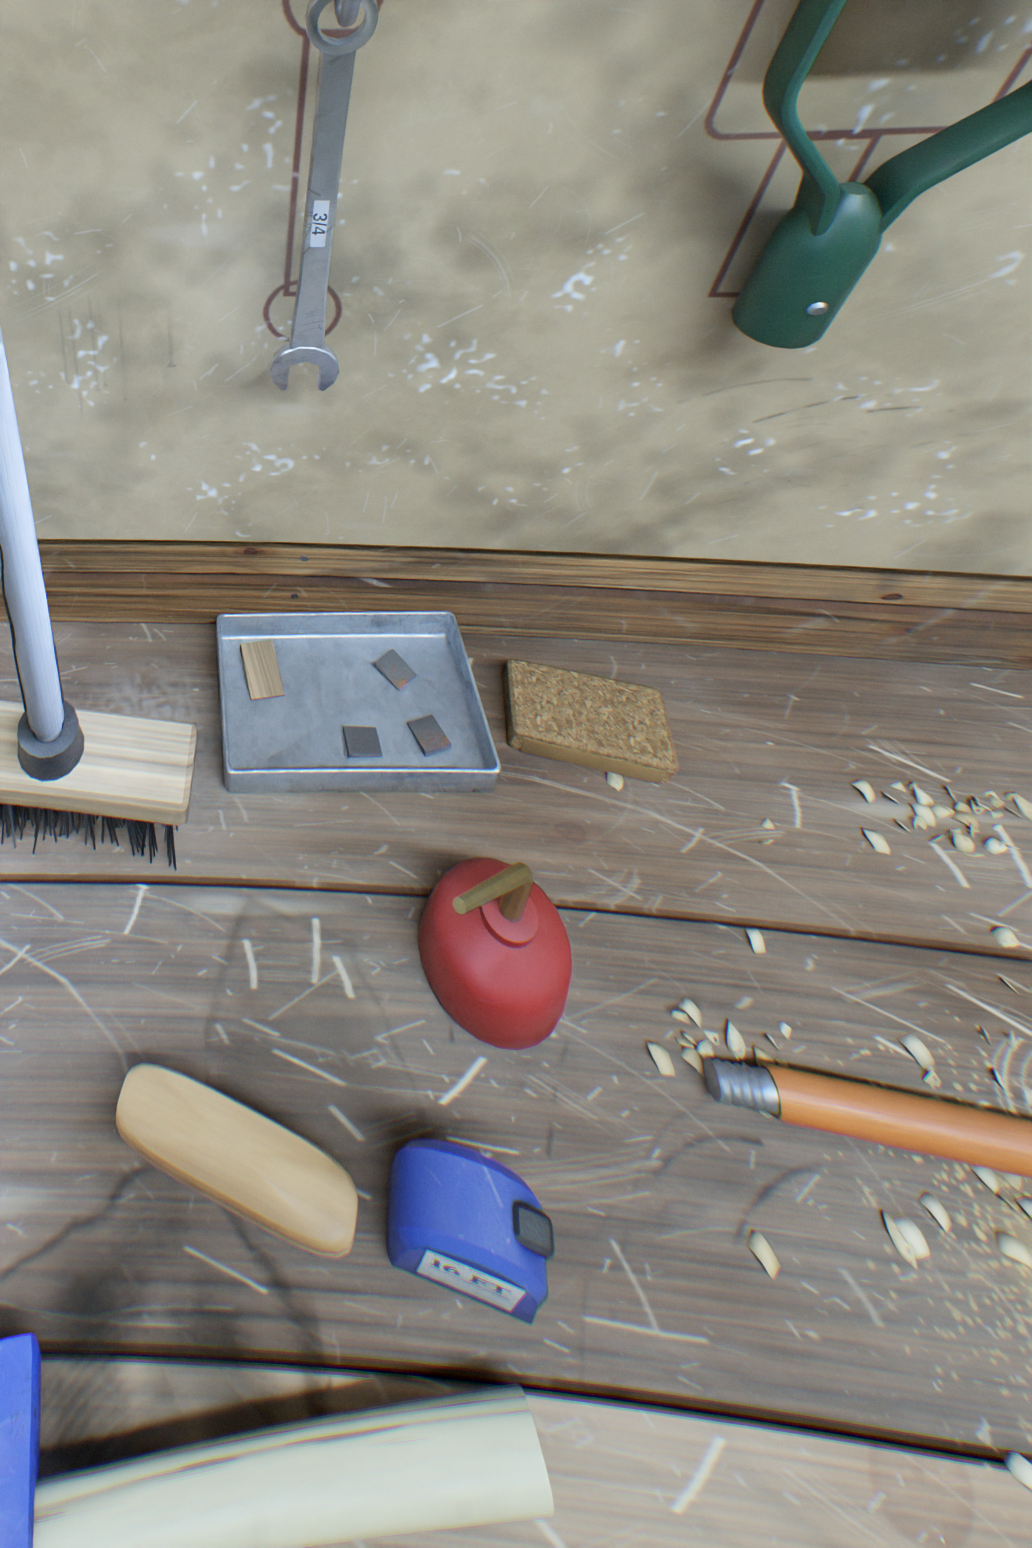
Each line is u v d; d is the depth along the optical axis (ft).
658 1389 1.778
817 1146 1.995
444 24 1.581
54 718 2.137
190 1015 2.114
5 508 1.672
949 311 1.929
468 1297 1.840
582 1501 1.699
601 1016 2.121
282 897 2.267
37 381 2.126
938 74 1.631
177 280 1.931
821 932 2.257
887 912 2.280
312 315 1.829
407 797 2.426
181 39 1.607
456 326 1.986
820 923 2.258
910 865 2.351
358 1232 1.892
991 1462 1.753
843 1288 1.868
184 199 1.806
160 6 1.573
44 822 2.326
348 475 2.294
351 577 2.672
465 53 1.611
